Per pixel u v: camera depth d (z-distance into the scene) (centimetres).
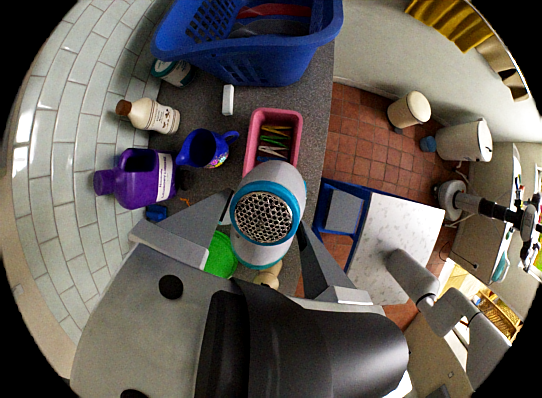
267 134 46.3
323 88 42.5
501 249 41.1
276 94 44.3
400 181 128.1
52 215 15.3
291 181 11.5
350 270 48.5
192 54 20.0
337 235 142.6
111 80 24.7
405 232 44.5
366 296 7.5
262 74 42.1
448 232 128.5
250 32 38.5
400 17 30.1
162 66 33.2
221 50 19.8
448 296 19.1
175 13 18.5
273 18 38.0
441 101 77.9
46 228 13.0
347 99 121.5
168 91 46.7
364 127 124.3
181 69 37.3
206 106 46.7
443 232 129.5
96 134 27.0
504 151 48.9
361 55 74.4
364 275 48.4
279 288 55.0
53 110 9.9
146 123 34.4
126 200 31.7
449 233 128.4
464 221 115.6
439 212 41.8
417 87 80.3
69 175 20.5
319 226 127.5
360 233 47.2
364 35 55.1
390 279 47.8
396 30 40.3
